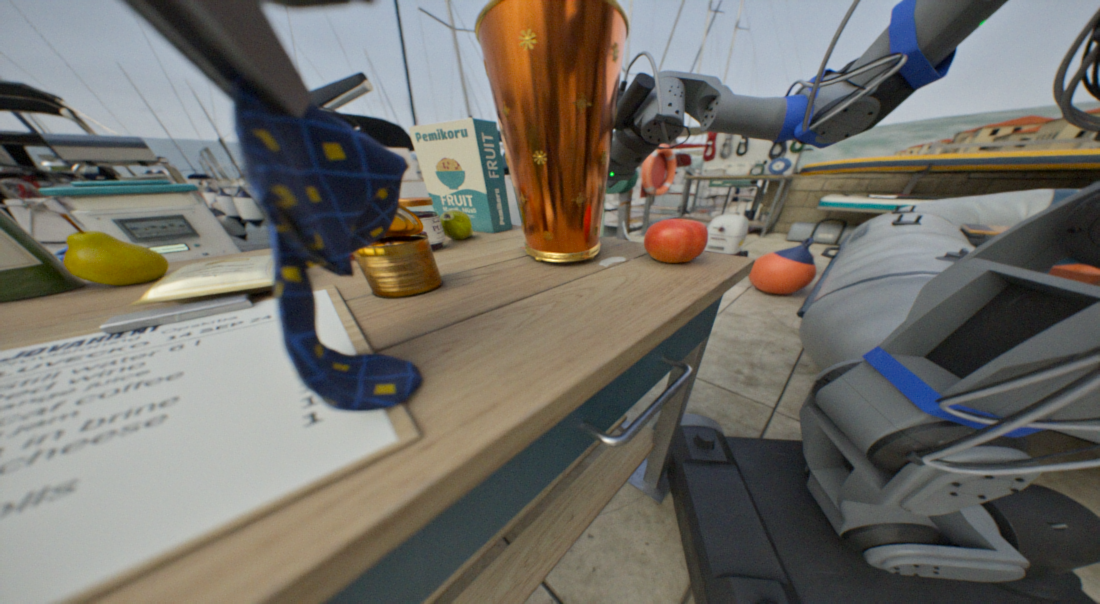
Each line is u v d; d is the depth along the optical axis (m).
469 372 0.202
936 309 0.346
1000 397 0.301
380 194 0.193
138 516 0.116
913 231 1.061
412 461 0.140
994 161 2.279
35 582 0.097
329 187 0.165
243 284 0.315
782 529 0.608
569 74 0.280
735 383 1.233
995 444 0.310
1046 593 0.498
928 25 0.357
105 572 0.099
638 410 1.104
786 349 1.457
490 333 0.250
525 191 0.374
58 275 0.356
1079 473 0.851
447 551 0.183
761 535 0.583
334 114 5.507
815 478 0.568
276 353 0.221
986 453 0.302
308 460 0.137
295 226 0.138
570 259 0.412
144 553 0.104
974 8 0.337
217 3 0.097
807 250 1.906
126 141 2.236
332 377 0.156
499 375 0.198
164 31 0.101
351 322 0.266
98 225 1.009
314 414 0.163
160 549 0.105
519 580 0.487
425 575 0.176
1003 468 0.299
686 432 0.794
